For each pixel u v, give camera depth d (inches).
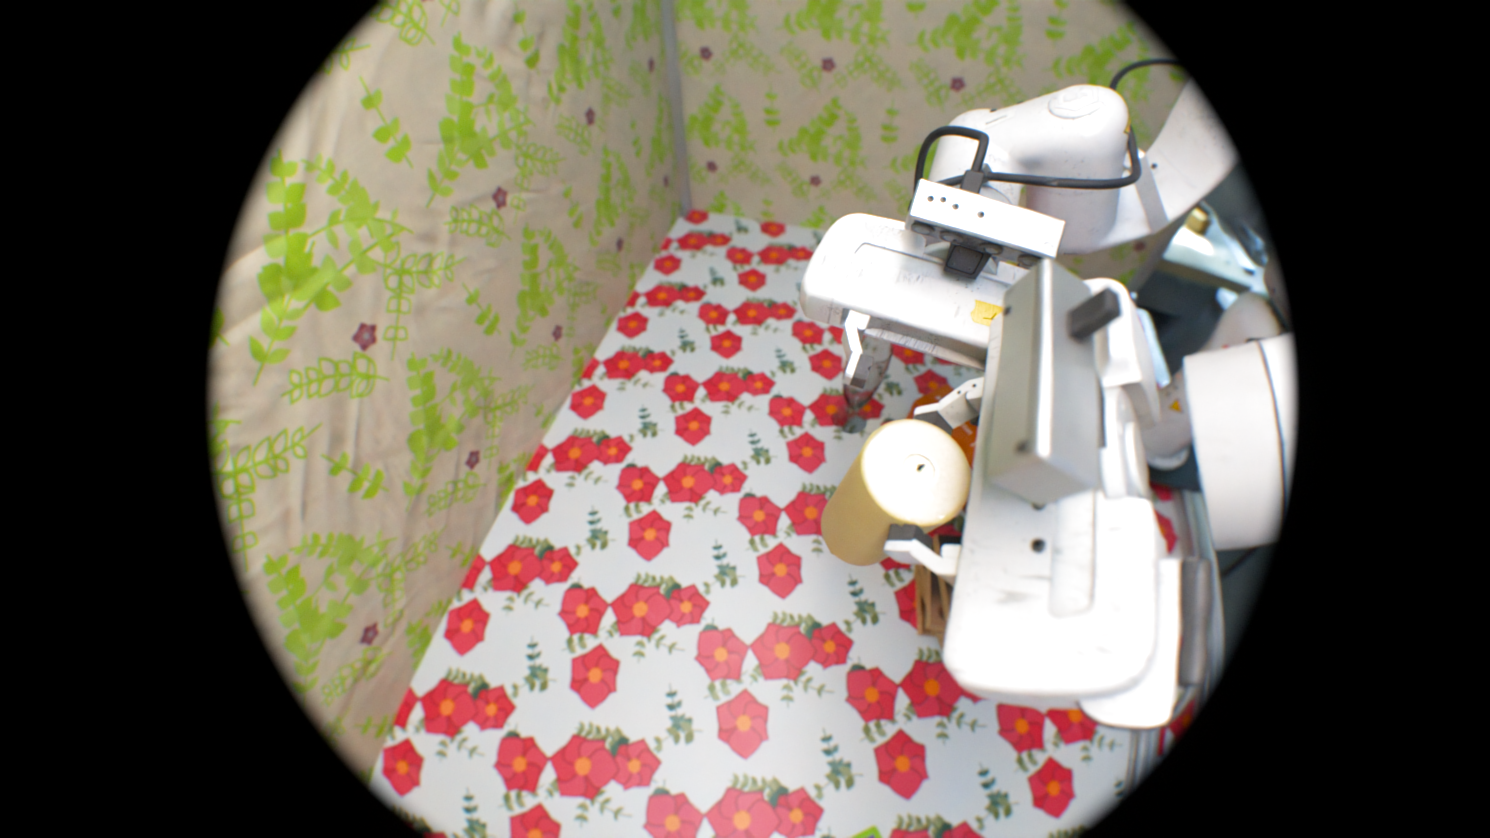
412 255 17.93
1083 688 5.35
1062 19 26.26
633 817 19.03
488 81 19.20
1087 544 6.42
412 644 21.75
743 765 20.44
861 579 25.63
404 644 21.19
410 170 16.75
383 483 18.76
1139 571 5.63
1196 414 5.50
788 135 38.24
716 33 33.15
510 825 18.42
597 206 30.97
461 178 19.39
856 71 32.97
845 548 12.86
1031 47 28.35
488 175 20.91
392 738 20.13
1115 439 6.44
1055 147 12.24
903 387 33.50
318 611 16.06
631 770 20.20
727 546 26.68
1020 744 20.63
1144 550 5.73
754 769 20.34
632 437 30.89
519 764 20.07
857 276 12.76
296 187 12.47
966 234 10.68
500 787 19.39
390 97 14.87
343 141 13.65
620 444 30.57
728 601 24.92
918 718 21.55
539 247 26.06
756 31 32.42
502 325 24.52
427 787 18.96
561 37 22.90
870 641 23.74
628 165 33.65
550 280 27.82
